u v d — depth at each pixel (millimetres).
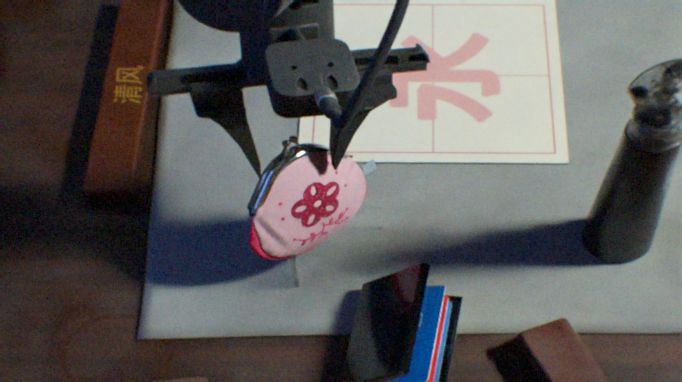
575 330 871
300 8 733
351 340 859
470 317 880
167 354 874
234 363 868
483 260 907
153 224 936
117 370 868
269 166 825
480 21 1040
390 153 963
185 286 903
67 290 908
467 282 897
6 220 946
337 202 868
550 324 850
